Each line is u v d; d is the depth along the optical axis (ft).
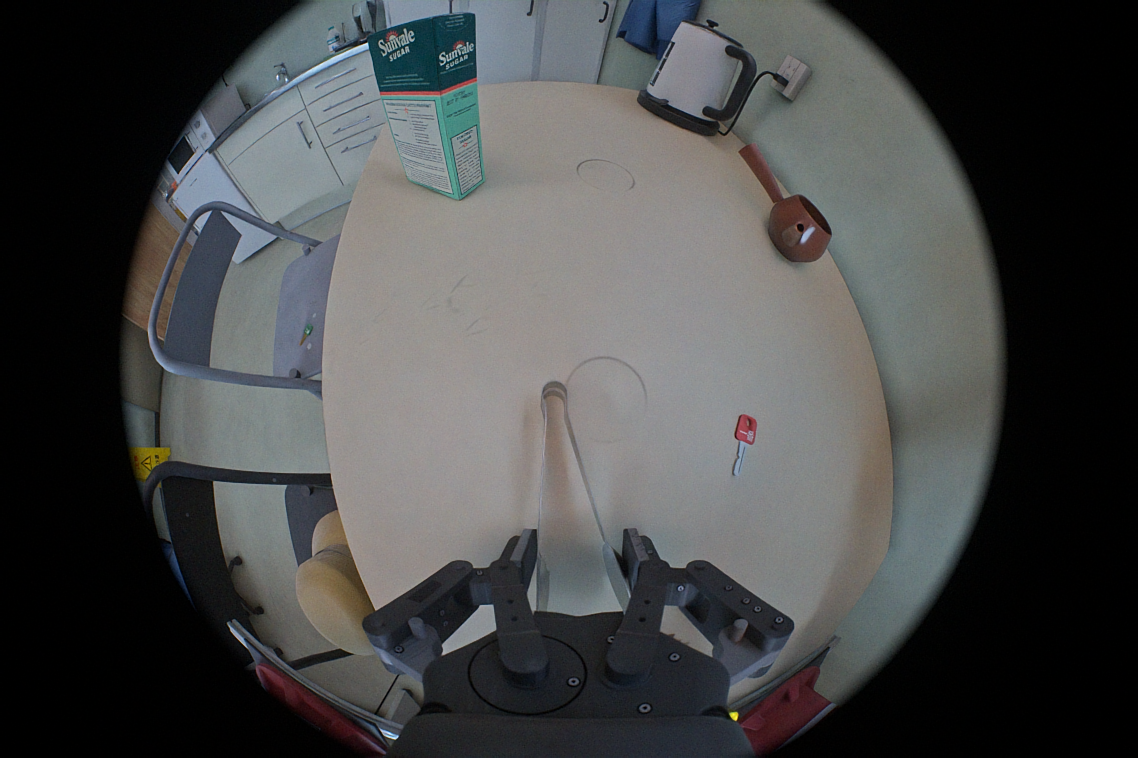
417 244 0.648
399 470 0.482
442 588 0.230
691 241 0.777
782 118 0.875
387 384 0.532
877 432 0.698
